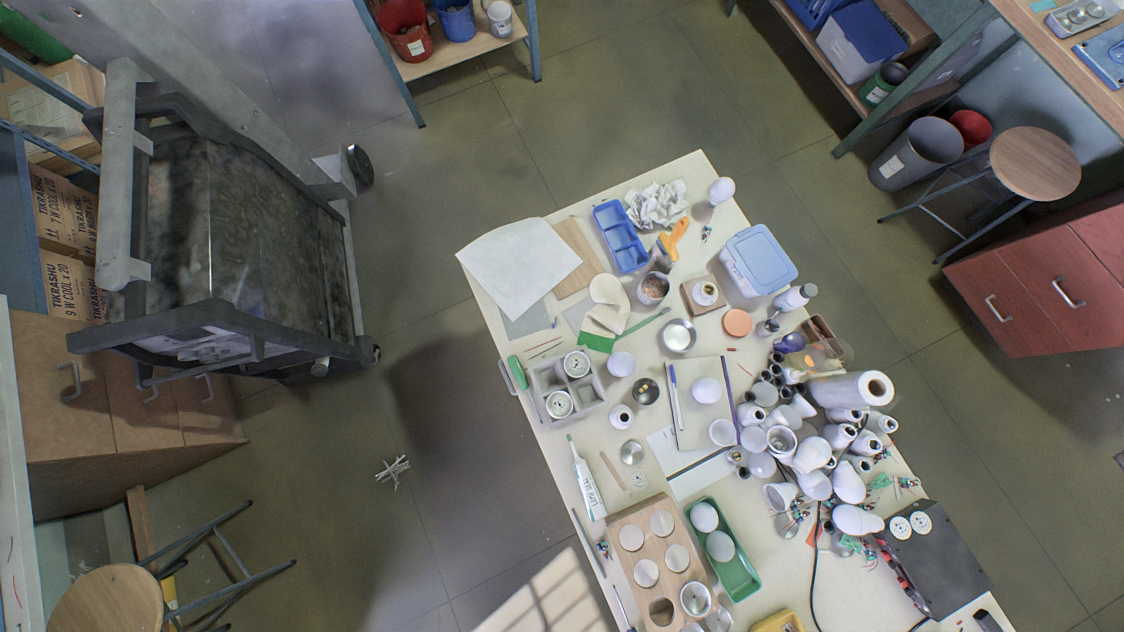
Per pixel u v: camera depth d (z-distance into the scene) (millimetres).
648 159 1963
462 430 1640
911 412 1650
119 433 1159
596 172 1947
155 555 1203
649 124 2016
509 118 2029
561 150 1979
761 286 918
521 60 2123
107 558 1518
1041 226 1493
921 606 801
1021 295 1470
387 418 1653
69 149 1713
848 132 1998
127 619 1071
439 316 1764
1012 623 1457
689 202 1062
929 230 1859
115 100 986
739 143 1984
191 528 1551
